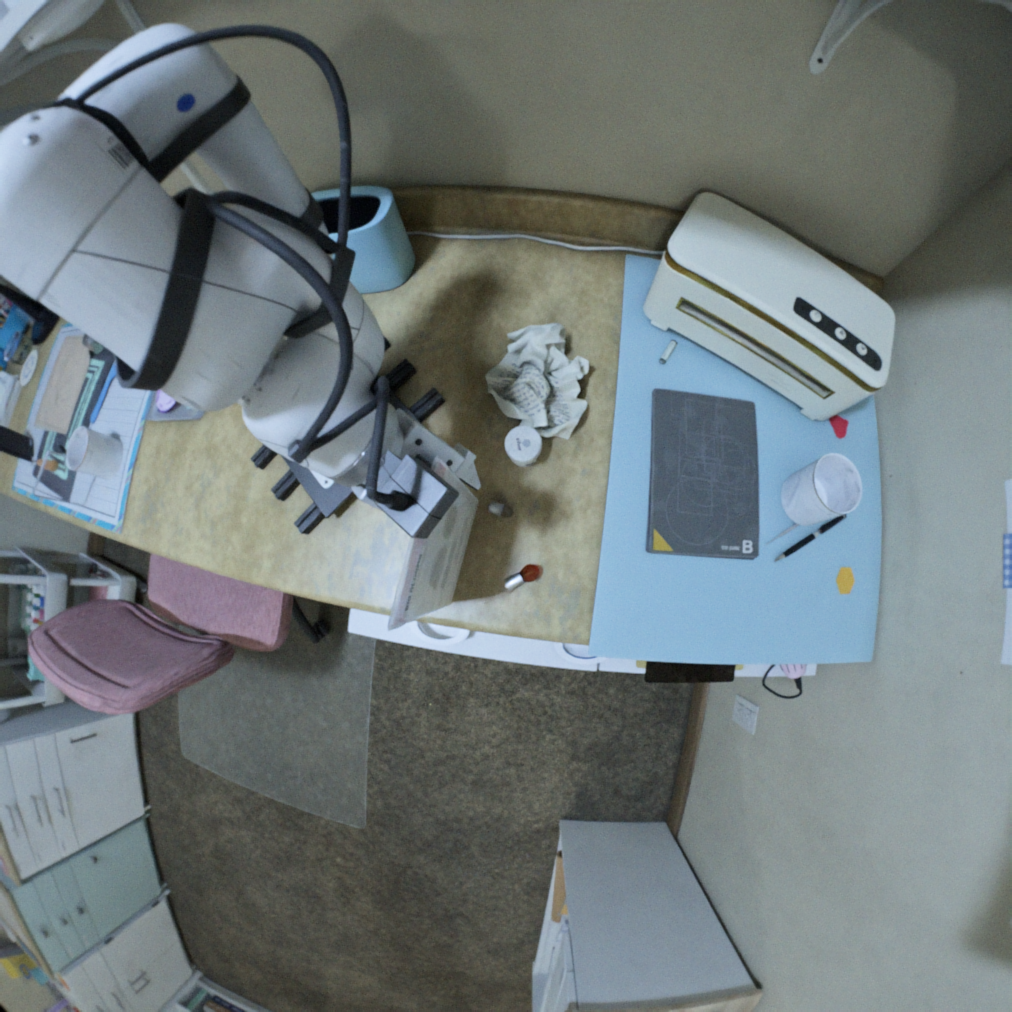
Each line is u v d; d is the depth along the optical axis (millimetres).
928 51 160
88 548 1097
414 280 593
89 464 453
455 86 359
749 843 663
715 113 355
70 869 461
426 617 511
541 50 306
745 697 883
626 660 621
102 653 485
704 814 902
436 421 554
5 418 530
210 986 739
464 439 551
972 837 220
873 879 328
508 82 353
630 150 442
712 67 293
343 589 513
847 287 438
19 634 696
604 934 596
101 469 483
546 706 1165
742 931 536
